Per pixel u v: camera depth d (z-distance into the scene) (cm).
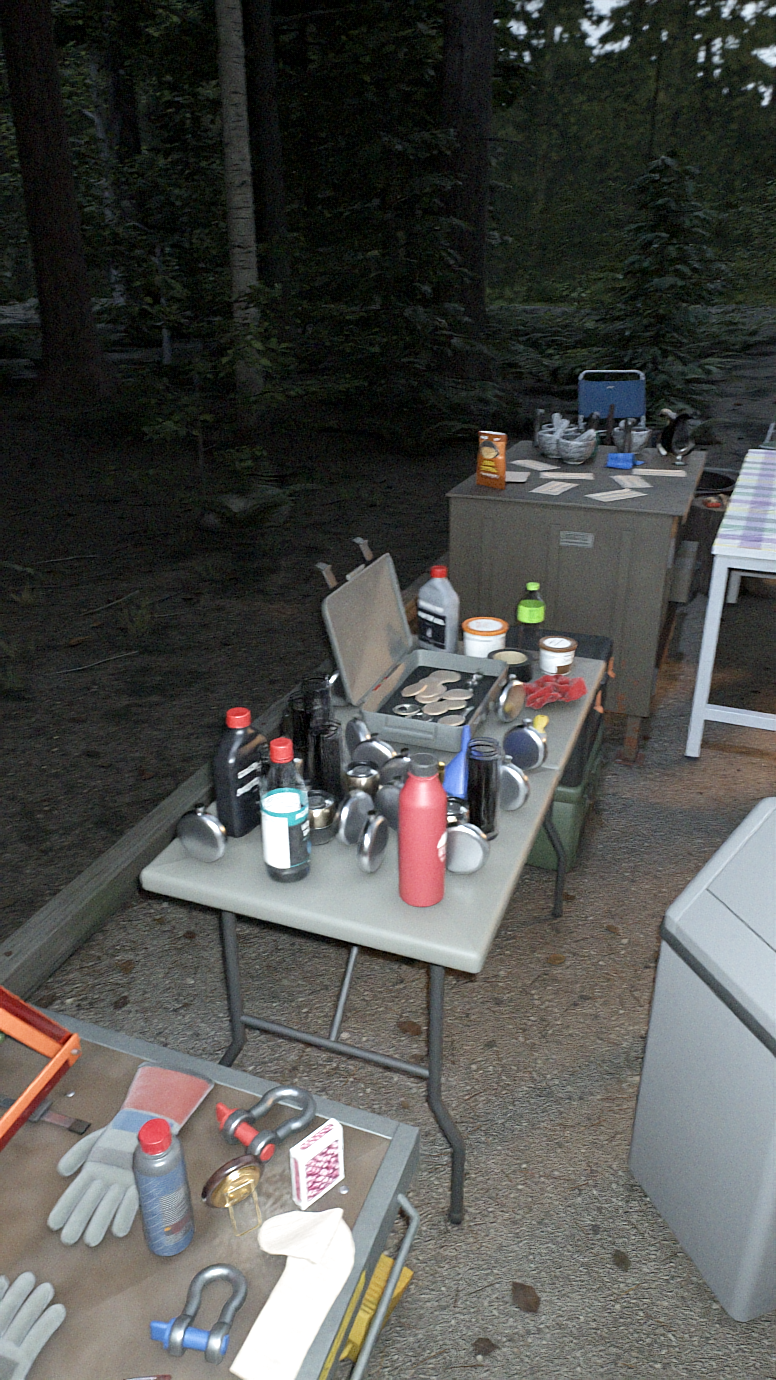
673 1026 163.1
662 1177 174.3
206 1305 103.1
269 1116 126.0
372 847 150.1
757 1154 145.6
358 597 204.9
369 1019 225.4
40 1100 126.1
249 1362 97.4
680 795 319.8
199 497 558.2
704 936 152.3
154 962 244.0
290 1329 100.2
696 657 431.4
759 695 393.4
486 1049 216.7
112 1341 99.7
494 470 325.7
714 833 298.4
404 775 171.7
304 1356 97.9
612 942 250.7
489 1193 183.0
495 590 331.5
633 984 236.1
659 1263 170.1
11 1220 112.4
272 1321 100.8
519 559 323.7
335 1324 101.2
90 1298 103.8
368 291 888.3
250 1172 109.9
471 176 960.0
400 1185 118.4
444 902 147.6
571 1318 161.3
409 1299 164.3
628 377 989.5
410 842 141.6
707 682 327.7
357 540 211.5
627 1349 156.6
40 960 234.9
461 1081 208.2
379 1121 125.2
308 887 151.3
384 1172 118.1
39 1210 113.6
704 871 158.6
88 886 255.5
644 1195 182.6
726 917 151.2
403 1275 166.7
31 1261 107.7
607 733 361.8
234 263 723.3
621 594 315.2
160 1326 98.4
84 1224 110.4
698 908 155.8
